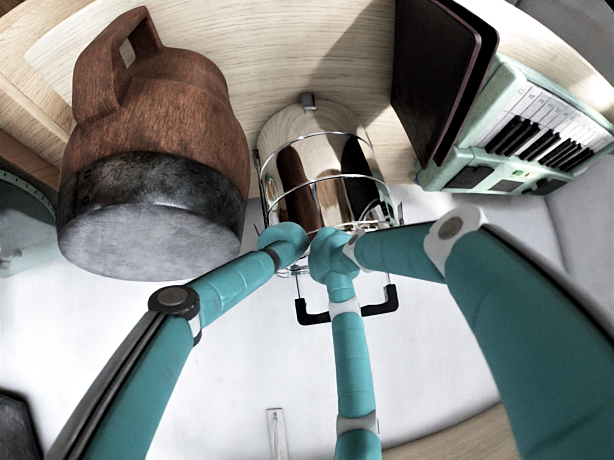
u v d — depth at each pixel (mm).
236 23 102
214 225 101
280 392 363
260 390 366
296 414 354
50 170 240
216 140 96
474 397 315
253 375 371
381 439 330
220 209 99
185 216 90
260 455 348
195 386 377
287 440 348
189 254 129
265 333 379
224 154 100
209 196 93
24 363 427
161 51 105
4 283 479
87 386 398
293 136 190
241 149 114
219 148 97
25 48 101
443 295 355
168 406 376
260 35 115
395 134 237
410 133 164
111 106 68
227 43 120
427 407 328
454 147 194
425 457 258
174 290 60
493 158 184
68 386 403
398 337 355
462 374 328
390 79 153
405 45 95
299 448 344
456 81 71
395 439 326
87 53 54
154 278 161
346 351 81
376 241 62
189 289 62
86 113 66
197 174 88
